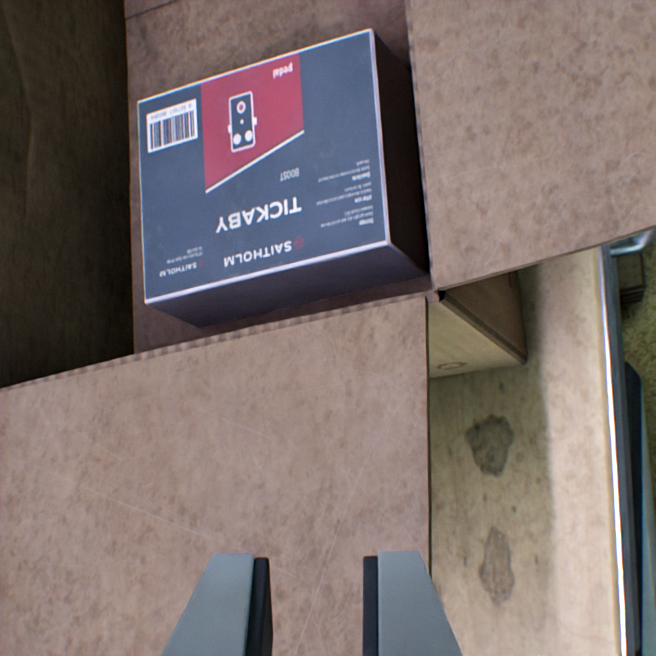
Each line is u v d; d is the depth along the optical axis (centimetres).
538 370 64.6
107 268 71.3
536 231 49.3
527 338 65.0
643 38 47.5
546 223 49.1
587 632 62.0
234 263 64.4
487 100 51.0
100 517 55.1
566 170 48.9
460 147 51.4
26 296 63.4
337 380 52.4
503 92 50.6
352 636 49.0
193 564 52.6
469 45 51.6
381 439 50.8
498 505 64.5
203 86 66.3
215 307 68.2
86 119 70.7
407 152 66.0
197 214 65.5
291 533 51.2
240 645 15.5
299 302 69.1
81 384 57.7
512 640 63.4
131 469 55.2
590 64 48.7
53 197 66.7
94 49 72.4
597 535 62.4
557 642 62.5
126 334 72.5
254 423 53.4
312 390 52.7
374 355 52.1
